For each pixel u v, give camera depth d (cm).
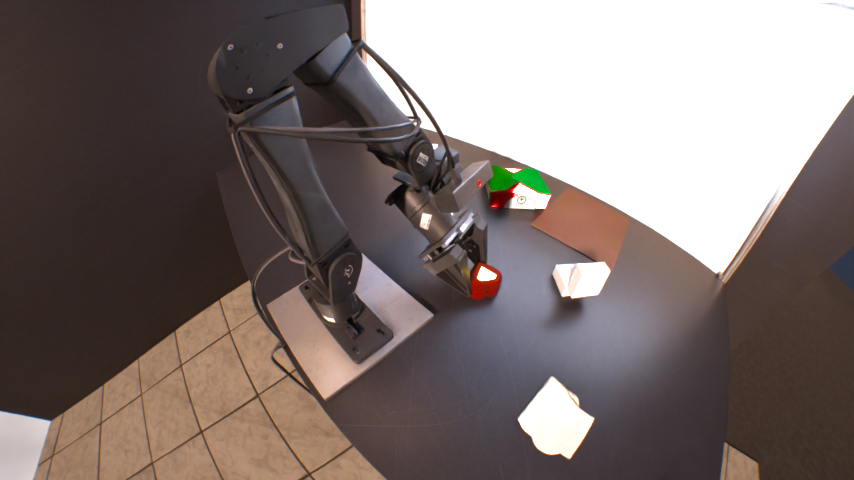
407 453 25.8
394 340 37.9
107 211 53.0
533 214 64.6
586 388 31.4
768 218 26.6
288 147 20.3
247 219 61.9
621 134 57.5
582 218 63.5
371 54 20.7
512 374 34.6
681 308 39.9
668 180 51.9
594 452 23.1
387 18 90.9
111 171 49.8
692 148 42.0
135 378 68.9
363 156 89.4
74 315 40.7
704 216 45.8
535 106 73.0
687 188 47.8
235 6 61.3
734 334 45.3
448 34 78.4
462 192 33.0
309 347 35.9
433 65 91.0
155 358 85.2
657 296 43.3
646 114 48.8
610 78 51.3
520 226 60.7
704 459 14.7
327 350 35.8
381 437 27.4
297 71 20.2
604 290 45.8
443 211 33.6
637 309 41.5
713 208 42.5
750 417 48.6
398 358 36.7
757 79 18.3
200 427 67.3
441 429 28.6
